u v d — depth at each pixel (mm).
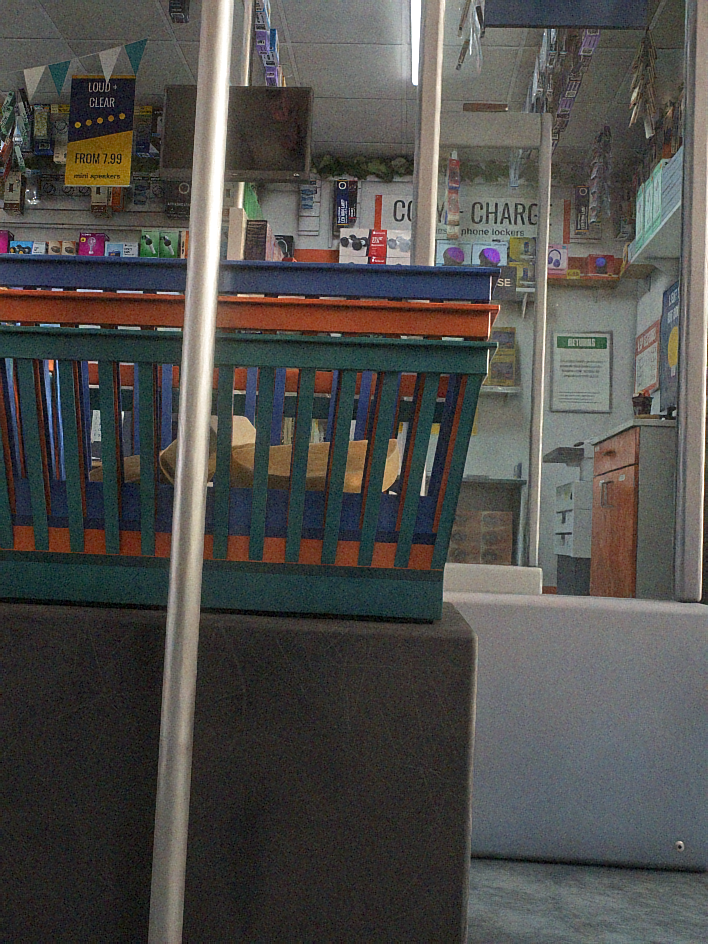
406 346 651
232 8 649
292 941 621
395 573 665
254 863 626
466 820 621
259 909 624
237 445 738
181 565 615
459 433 654
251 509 672
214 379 946
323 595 667
